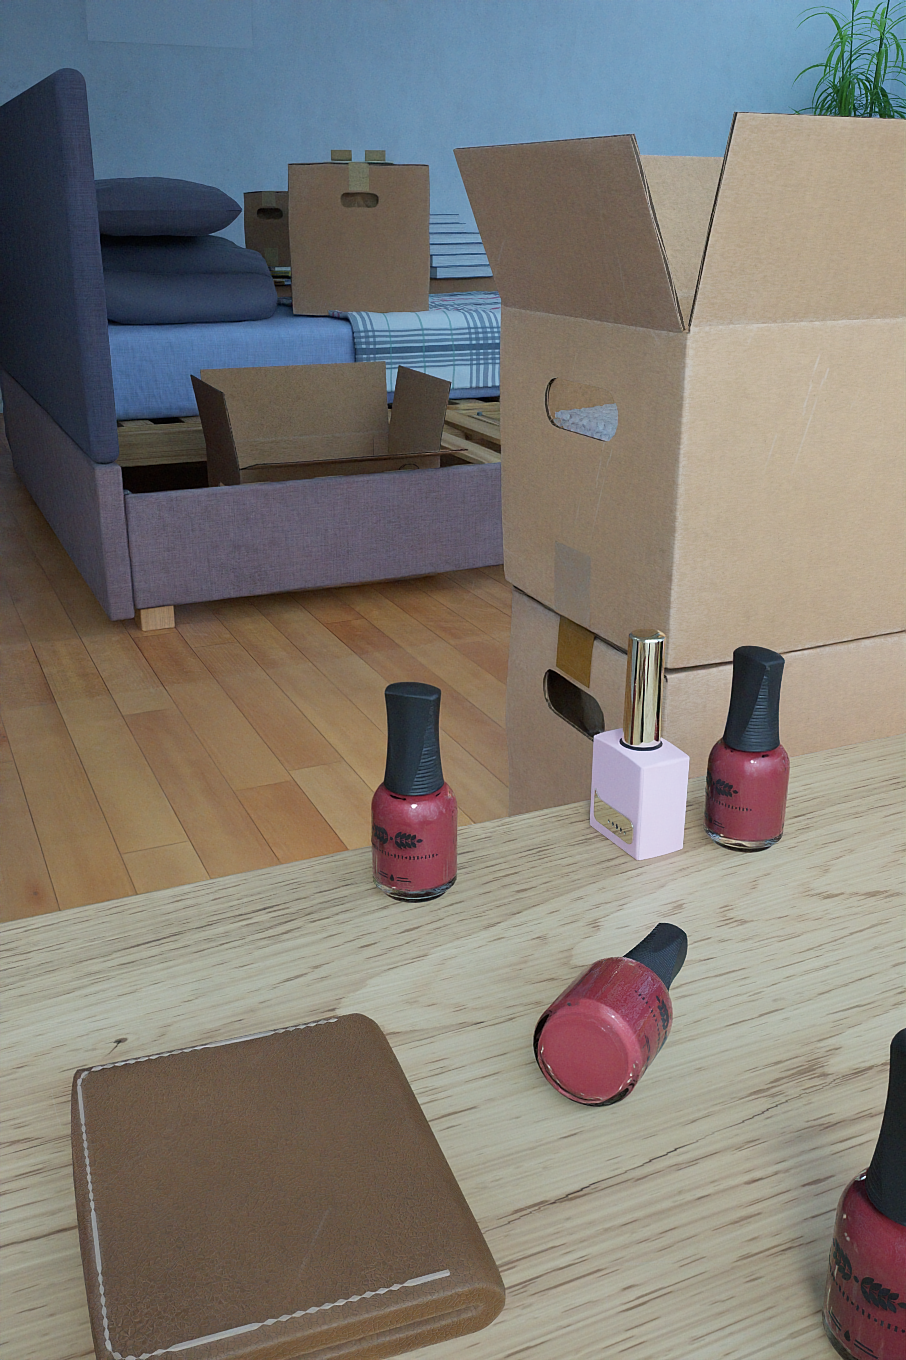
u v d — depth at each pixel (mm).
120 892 1378
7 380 3205
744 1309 301
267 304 2989
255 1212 306
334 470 2388
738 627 806
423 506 2346
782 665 491
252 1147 327
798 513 796
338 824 1531
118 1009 413
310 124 4665
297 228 3044
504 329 914
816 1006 415
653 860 508
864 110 5281
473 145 4947
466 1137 357
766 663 487
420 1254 294
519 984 427
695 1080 380
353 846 1479
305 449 2658
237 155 4593
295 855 1458
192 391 2869
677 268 977
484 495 2392
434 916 467
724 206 683
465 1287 287
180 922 463
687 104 5270
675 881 492
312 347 2952
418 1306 284
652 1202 333
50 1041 397
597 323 802
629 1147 353
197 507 2168
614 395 797
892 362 789
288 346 2927
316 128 4678
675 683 807
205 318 2944
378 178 3017
